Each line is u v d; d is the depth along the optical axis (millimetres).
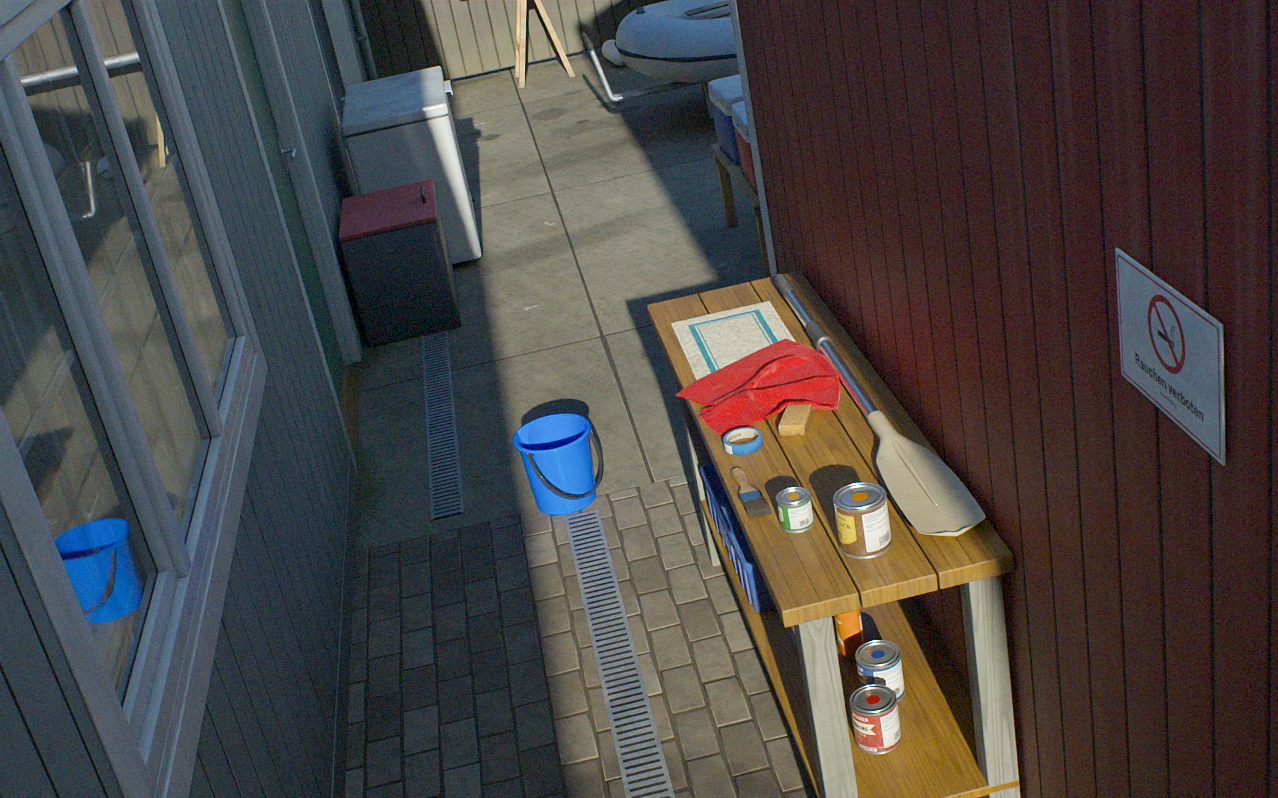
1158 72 1859
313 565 4374
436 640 4614
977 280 2798
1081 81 2104
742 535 4365
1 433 2107
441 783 3990
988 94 2502
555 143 9434
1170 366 2007
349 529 5198
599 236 7702
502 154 9426
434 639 4621
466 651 4530
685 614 4499
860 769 3382
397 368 6610
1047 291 2438
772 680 3737
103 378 2761
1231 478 1916
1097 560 2490
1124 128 1997
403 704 4343
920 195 3046
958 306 2959
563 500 5147
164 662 2696
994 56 2431
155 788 2450
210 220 4013
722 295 4420
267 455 4068
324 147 7254
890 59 3035
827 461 3420
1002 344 2736
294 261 5351
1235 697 2054
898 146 3126
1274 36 1569
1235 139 1705
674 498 5144
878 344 3721
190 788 2640
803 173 4149
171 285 3395
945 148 2807
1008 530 2966
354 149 7284
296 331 5072
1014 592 3022
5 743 1888
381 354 6790
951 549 3008
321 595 4391
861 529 3003
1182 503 2089
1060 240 2328
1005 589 3083
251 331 4211
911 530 3100
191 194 3964
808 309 4216
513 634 4565
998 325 2734
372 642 4664
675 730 4018
